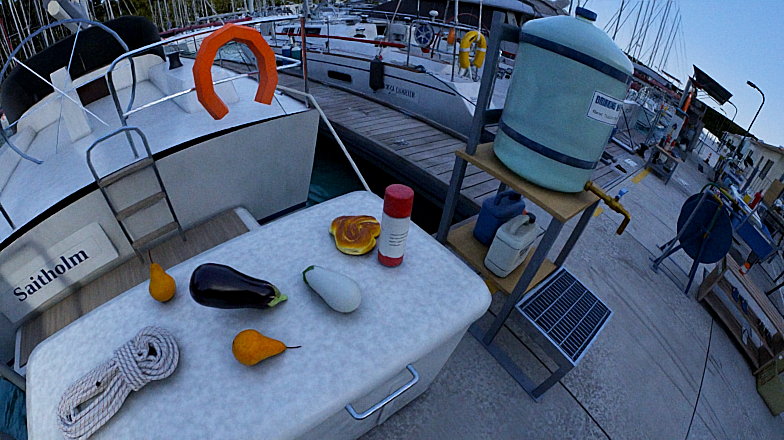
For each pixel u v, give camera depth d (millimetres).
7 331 1485
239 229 1997
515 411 1160
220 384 594
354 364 620
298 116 1792
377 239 839
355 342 650
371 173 2850
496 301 1497
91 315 701
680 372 1196
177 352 608
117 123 1945
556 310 1101
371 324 676
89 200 1357
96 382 536
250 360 576
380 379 629
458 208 2060
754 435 841
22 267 1298
